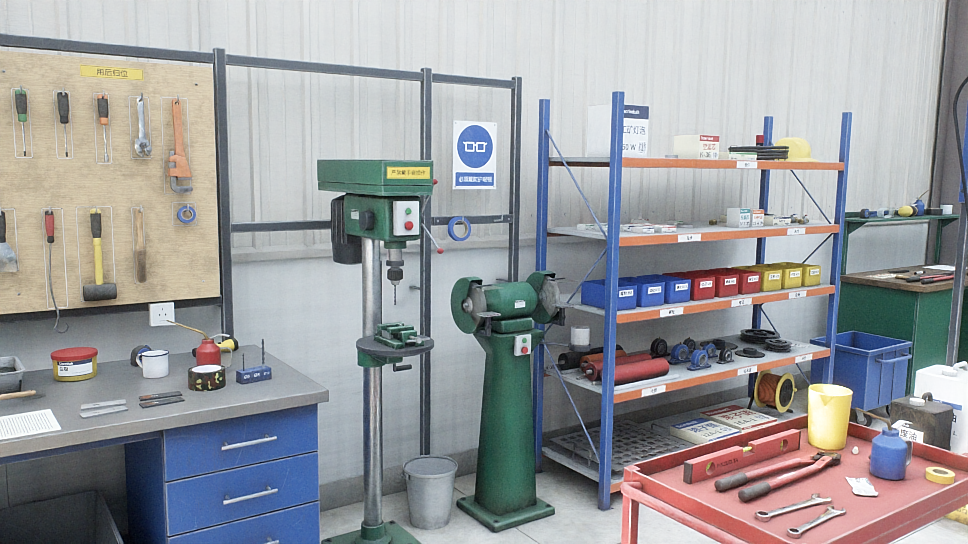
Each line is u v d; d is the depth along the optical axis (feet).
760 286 13.675
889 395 15.882
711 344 13.786
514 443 11.252
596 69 13.642
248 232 10.489
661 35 14.443
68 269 8.740
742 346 14.745
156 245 9.241
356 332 11.528
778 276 13.771
